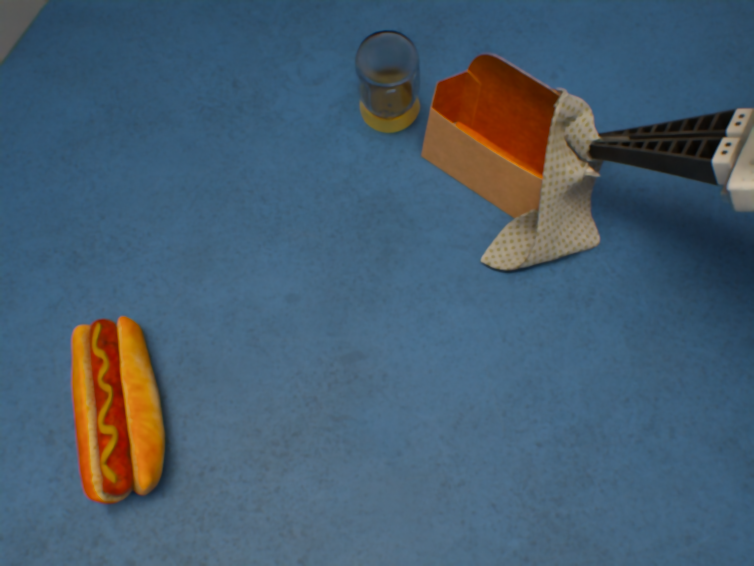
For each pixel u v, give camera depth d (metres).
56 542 0.582
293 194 0.723
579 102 0.631
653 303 0.694
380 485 0.612
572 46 0.819
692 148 0.583
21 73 0.767
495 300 0.687
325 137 0.753
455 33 0.819
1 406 0.624
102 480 0.561
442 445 0.629
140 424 0.578
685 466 0.632
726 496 0.623
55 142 0.734
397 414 0.638
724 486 0.627
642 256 0.714
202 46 0.793
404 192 0.731
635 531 0.608
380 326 0.670
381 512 0.604
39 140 0.734
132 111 0.754
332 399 0.640
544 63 0.807
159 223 0.703
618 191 0.743
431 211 0.723
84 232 0.695
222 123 0.754
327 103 0.771
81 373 0.594
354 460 0.620
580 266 0.706
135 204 0.710
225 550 0.586
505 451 0.629
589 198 0.719
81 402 0.585
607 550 0.601
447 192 0.733
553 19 0.834
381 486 0.612
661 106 0.791
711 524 0.613
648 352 0.673
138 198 0.713
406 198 0.728
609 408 0.650
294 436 0.625
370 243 0.705
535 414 0.644
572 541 0.602
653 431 0.643
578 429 0.640
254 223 0.708
